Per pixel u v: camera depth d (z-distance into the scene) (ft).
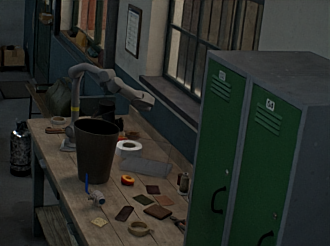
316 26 7.067
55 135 11.755
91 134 9.464
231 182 6.180
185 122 10.727
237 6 9.629
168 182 10.208
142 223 8.634
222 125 6.334
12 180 15.651
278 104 5.321
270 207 5.483
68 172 10.179
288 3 7.600
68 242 11.617
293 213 5.259
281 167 5.299
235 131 6.074
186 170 10.561
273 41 7.969
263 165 5.585
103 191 9.627
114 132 9.962
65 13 19.930
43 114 16.677
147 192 9.732
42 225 12.133
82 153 9.677
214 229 6.570
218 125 6.420
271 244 5.473
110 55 14.511
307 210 5.320
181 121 10.889
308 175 5.176
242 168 5.959
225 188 6.289
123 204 9.266
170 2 12.168
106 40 14.374
